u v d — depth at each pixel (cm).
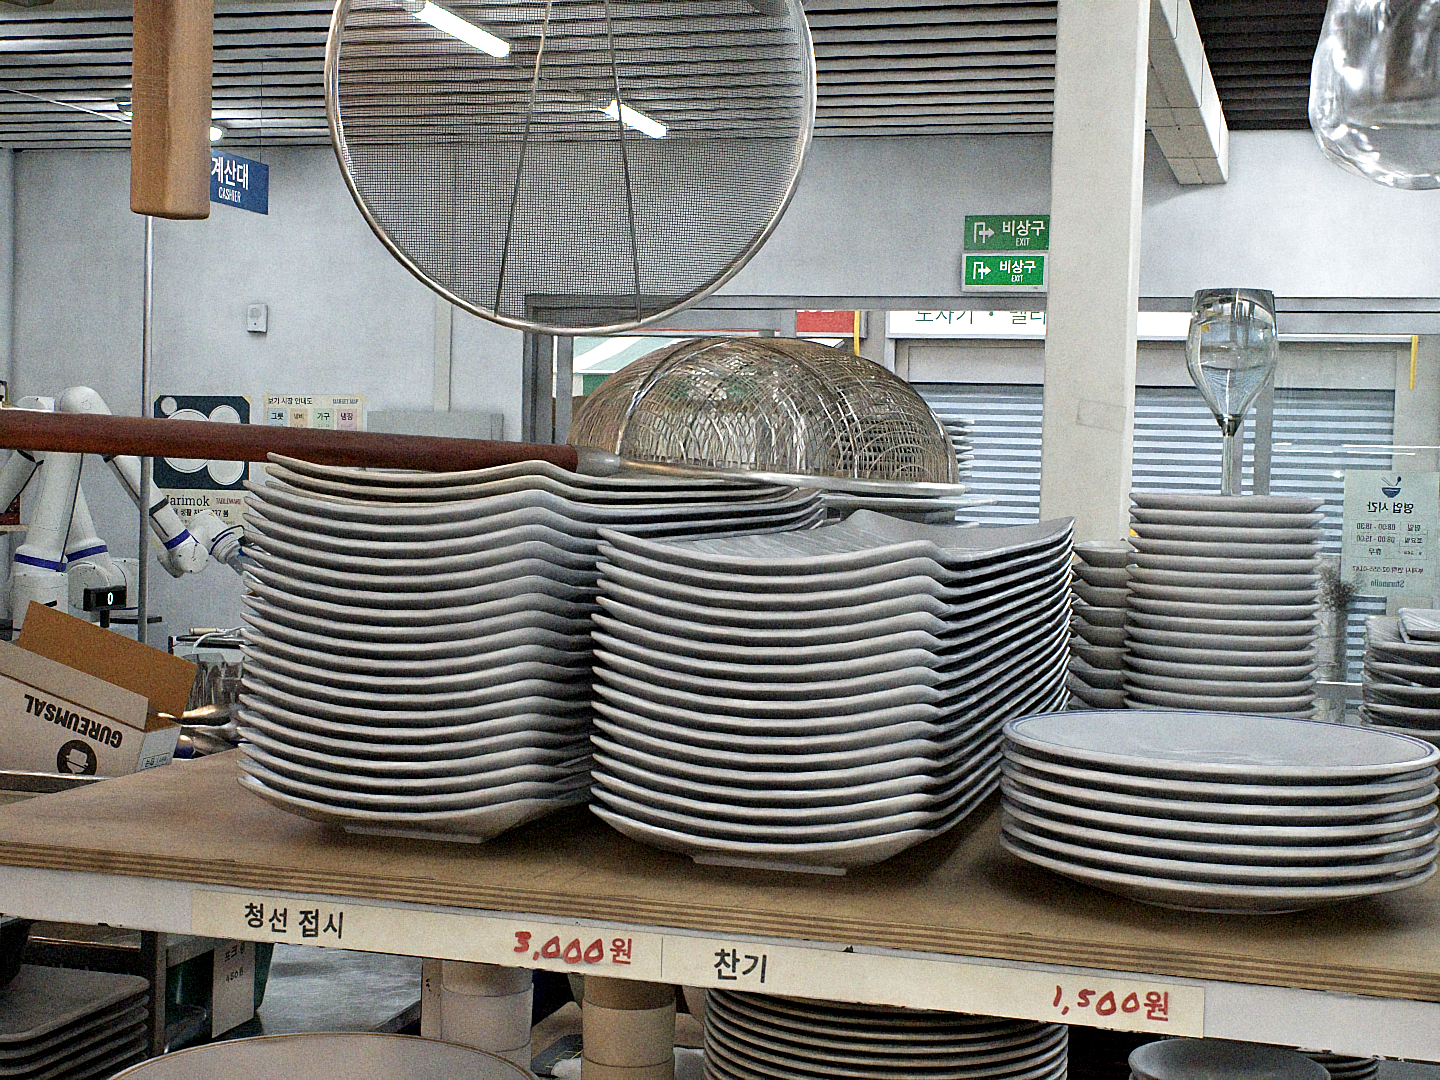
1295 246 691.4
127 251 817.0
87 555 697.4
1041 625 144.0
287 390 798.8
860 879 103.0
